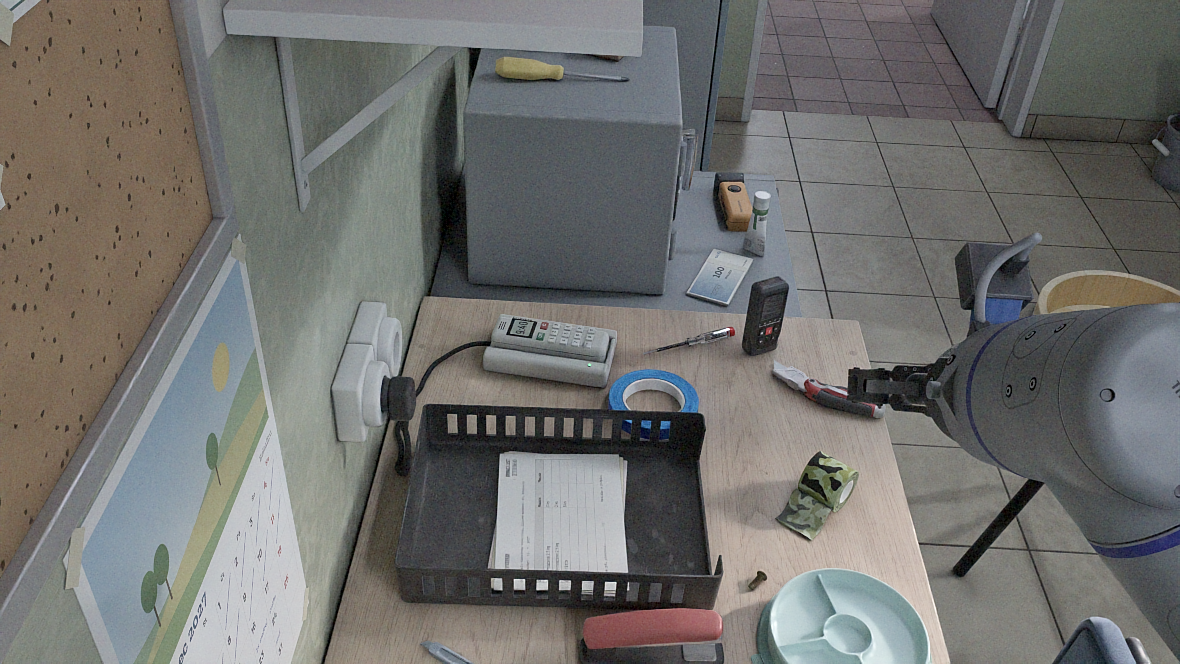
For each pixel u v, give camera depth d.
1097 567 2.203
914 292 2.956
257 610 0.859
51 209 0.482
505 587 1.127
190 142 0.641
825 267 3.035
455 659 1.091
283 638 0.941
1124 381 0.499
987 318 0.714
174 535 0.674
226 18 0.709
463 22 0.704
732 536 1.243
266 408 0.853
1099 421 0.500
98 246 0.530
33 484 0.480
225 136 0.727
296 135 0.881
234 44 0.734
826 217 3.250
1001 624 2.080
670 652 1.105
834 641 1.116
